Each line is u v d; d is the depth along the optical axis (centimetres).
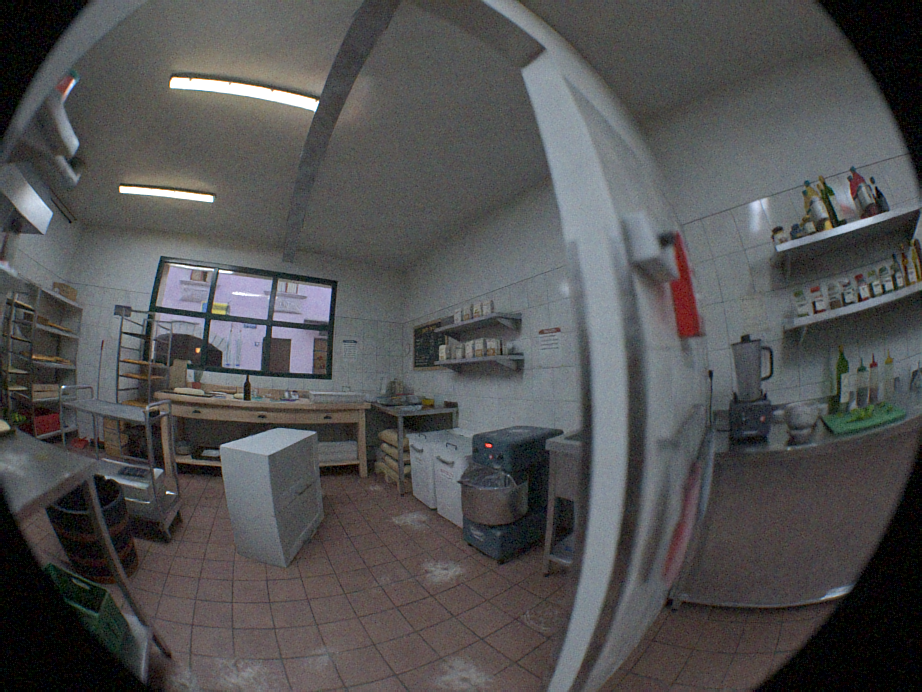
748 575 33.5
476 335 281.1
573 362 188.0
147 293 219.4
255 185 206.4
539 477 162.8
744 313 97.4
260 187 210.8
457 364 293.7
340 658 48.5
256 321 306.0
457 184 237.2
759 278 90.4
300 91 124.3
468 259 306.4
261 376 297.8
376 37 85.8
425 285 381.9
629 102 130.2
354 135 171.3
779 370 77.2
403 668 48.7
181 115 105.2
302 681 29.8
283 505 123.1
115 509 45.7
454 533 170.4
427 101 147.2
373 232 319.6
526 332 228.1
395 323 419.9
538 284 222.7
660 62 92.3
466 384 285.2
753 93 70.1
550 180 218.7
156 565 52.6
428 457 216.6
